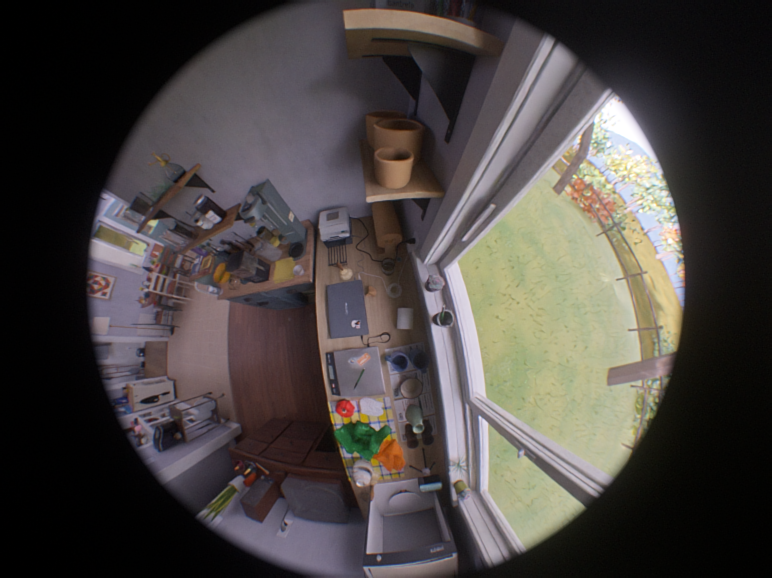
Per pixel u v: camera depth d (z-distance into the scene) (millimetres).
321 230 730
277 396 1259
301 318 1566
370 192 305
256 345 1438
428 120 256
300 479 413
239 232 703
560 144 67
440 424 551
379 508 346
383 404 593
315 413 1230
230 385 1222
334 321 695
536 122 74
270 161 401
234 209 497
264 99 184
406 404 593
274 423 931
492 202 222
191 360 1242
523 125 85
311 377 1365
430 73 99
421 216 511
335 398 598
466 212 276
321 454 644
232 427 945
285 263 771
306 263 796
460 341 451
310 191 629
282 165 441
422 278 558
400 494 368
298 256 782
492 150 134
